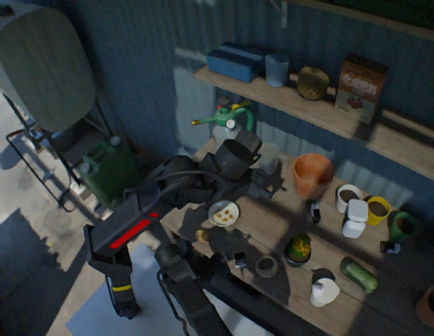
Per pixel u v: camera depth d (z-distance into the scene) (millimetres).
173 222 1076
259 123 1268
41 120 1607
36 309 1626
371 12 481
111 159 1770
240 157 488
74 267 1821
